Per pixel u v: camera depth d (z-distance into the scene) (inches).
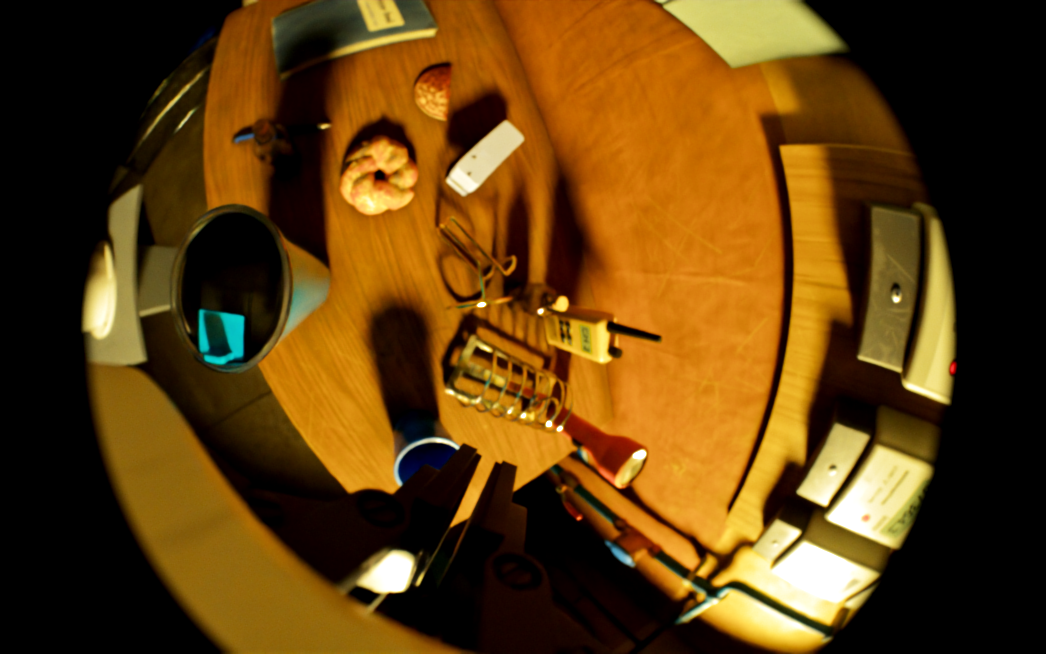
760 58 2.79
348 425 11.16
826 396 5.44
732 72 4.14
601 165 11.65
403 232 10.95
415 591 41.92
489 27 9.48
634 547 19.10
